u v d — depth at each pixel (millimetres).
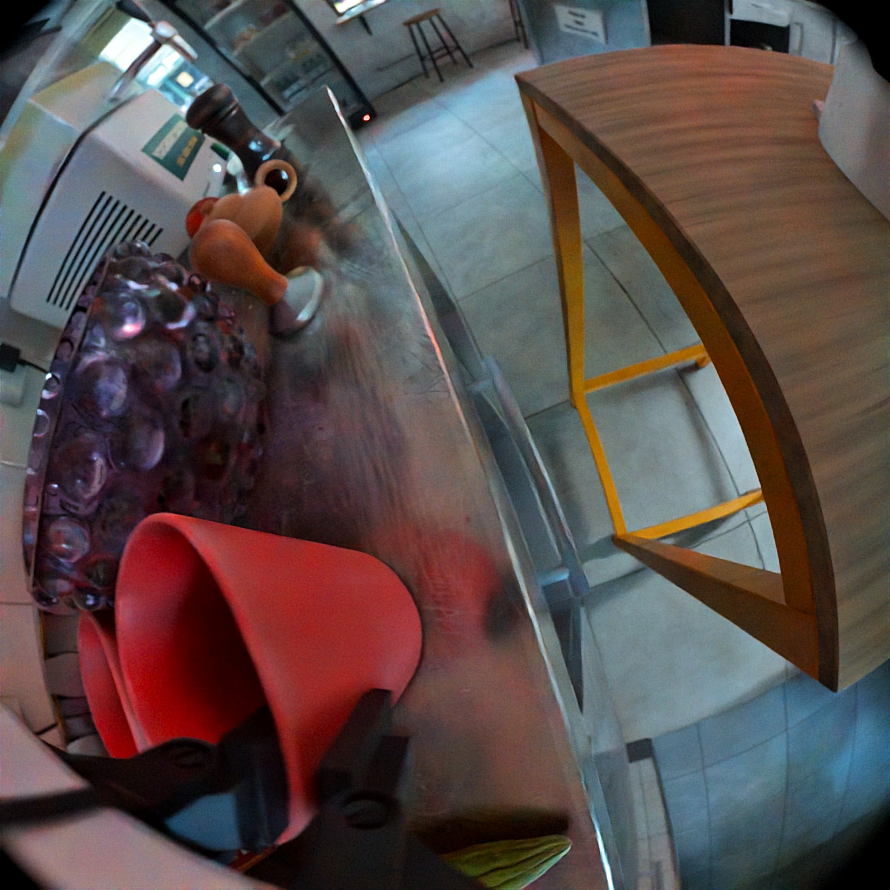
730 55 104
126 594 93
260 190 228
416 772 126
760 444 114
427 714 132
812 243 86
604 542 886
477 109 1515
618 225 1040
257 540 90
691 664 703
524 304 1133
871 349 70
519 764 110
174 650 105
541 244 1154
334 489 176
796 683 530
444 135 1553
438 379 164
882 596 54
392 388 174
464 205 1350
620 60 147
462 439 153
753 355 101
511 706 119
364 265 205
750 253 101
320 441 187
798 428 85
